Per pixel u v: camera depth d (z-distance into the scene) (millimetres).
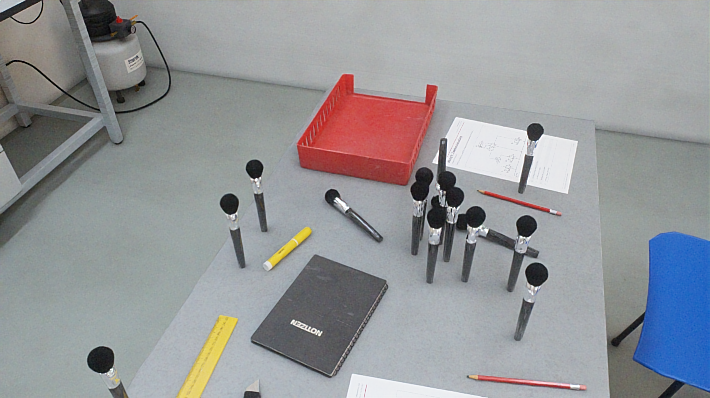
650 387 1627
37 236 2155
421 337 904
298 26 2802
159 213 2248
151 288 1945
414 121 1395
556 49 2496
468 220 892
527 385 835
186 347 896
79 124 2772
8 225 2206
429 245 931
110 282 1969
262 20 2840
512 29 2498
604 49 2435
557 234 1083
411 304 956
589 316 931
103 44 2740
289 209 1151
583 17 2378
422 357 875
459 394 825
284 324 914
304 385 841
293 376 853
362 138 1340
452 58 2668
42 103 2885
